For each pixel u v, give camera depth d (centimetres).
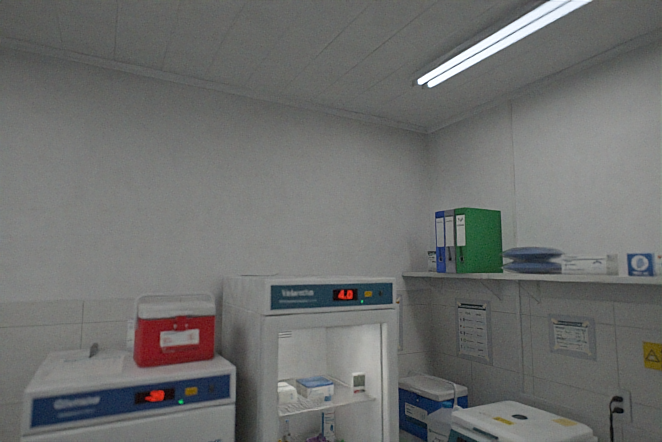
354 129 258.1
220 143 216.0
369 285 173.6
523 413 183.1
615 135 180.4
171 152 203.7
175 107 206.6
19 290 169.6
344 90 224.5
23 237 171.9
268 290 152.2
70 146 183.1
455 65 190.5
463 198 255.4
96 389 123.4
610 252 179.5
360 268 250.6
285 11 155.1
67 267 178.4
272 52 184.8
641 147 171.3
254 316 160.8
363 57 189.0
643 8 152.7
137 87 198.9
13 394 165.4
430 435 202.9
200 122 212.0
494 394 227.5
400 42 176.3
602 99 186.0
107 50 183.4
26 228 172.7
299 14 157.0
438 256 231.4
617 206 178.1
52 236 176.8
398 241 266.6
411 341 263.9
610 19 159.6
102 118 190.3
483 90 224.1
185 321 149.0
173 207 201.7
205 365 145.8
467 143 255.0
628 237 173.7
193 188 207.2
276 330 151.8
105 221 187.0
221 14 157.0
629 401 168.9
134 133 196.3
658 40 168.0
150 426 129.0
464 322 248.5
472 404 240.4
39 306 172.2
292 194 233.3
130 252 190.7
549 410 199.5
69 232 179.9
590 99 190.7
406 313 264.1
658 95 167.0
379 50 182.9
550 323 201.1
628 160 175.3
